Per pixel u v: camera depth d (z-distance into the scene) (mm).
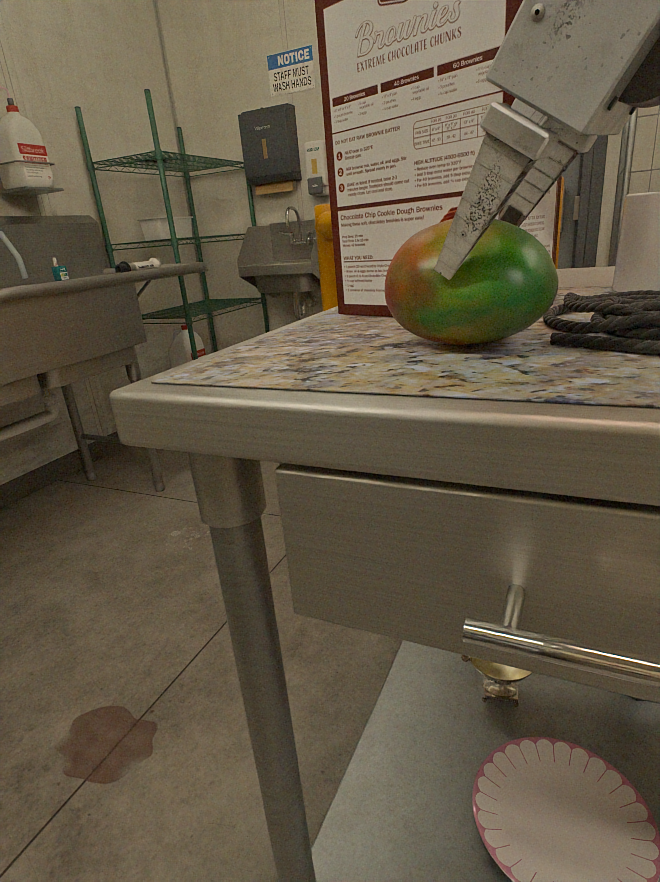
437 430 263
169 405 330
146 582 1681
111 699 1253
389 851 667
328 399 293
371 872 647
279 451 308
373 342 421
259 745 482
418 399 280
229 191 3023
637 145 2201
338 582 333
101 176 2586
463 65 407
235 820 969
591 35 233
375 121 473
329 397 296
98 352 1872
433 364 340
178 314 2704
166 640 1426
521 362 327
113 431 2787
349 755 1070
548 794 708
